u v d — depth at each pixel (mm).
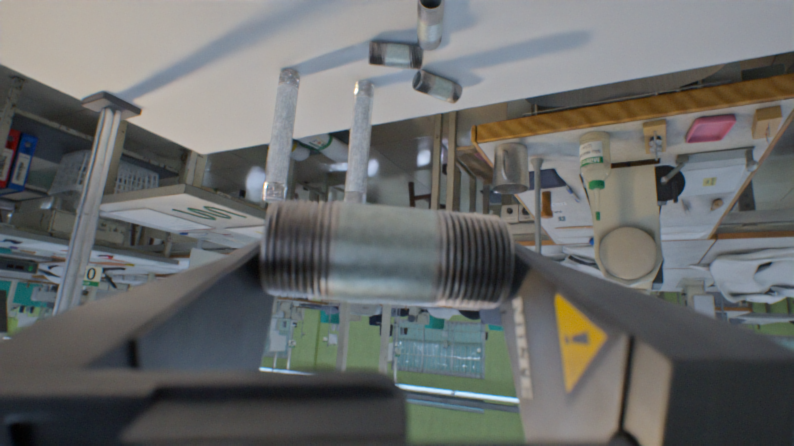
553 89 593
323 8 467
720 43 485
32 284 6679
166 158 3269
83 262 645
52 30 530
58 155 2751
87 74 623
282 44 531
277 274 108
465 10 458
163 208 1511
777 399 60
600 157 828
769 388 60
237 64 578
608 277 947
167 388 52
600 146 833
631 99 802
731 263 1804
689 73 755
